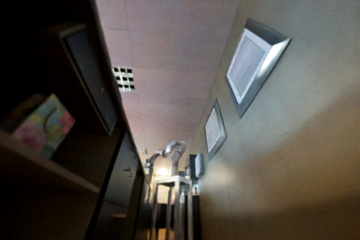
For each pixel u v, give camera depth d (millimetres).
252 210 939
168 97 2665
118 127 671
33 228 341
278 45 805
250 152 1086
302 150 617
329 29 508
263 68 953
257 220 864
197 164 2645
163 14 1569
